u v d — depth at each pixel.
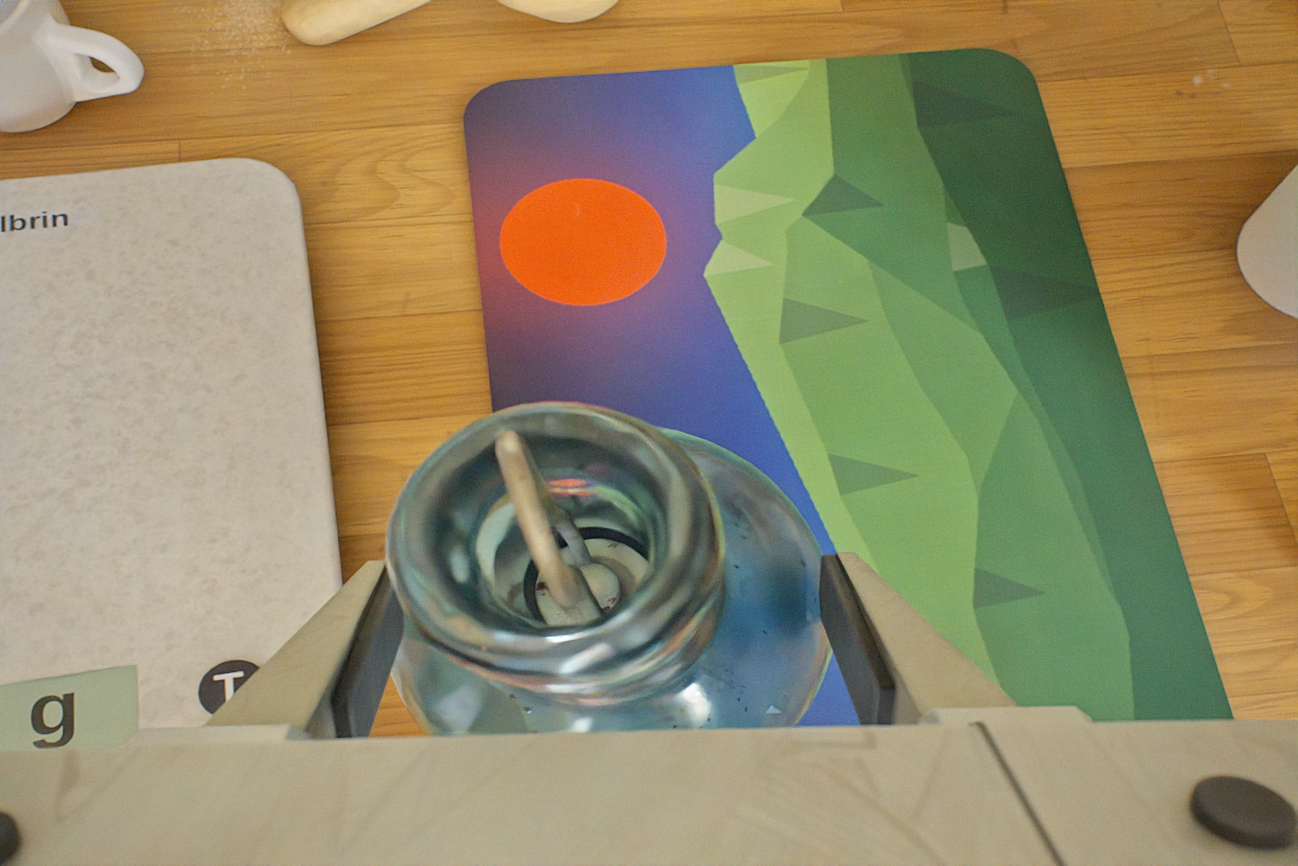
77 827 0.073
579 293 0.363
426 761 0.079
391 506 0.338
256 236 0.349
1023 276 0.371
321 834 0.072
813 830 0.073
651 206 0.375
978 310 0.366
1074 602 0.333
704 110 0.390
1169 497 0.348
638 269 0.367
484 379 0.354
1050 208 0.380
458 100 0.390
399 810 0.074
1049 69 0.404
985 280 0.370
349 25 0.383
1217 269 0.377
